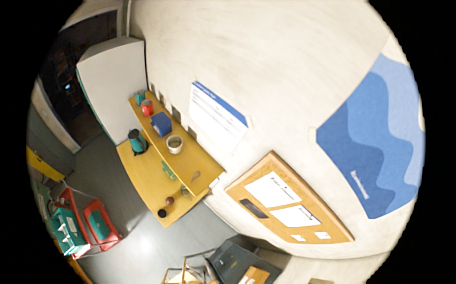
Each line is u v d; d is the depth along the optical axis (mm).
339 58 115
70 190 417
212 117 466
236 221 1140
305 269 472
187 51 355
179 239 1208
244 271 626
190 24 270
